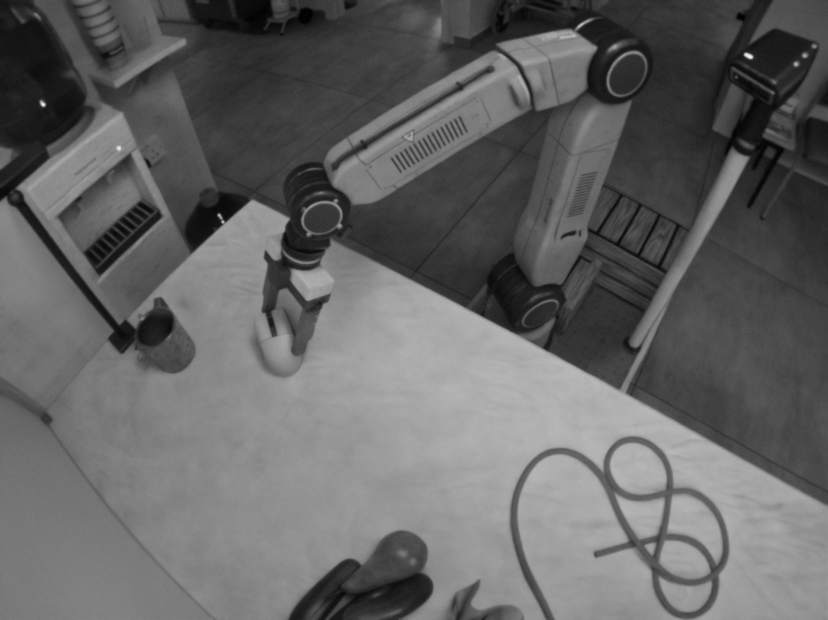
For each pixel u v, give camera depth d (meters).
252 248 1.054
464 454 0.779
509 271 1.055
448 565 0.677
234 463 0.779
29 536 0.402
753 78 0.537
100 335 1.642
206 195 1.505
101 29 0.993
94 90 1.175
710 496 0.698
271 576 0.670
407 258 1.950
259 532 0.712
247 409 0.837
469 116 0.611
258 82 2.877
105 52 1.047
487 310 1.193
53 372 1.486
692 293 1.805
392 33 3.205
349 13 3.510
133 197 1.253
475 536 0.702
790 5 1.714
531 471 0.756
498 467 0.764
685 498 0.703
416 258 1.949
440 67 2.854
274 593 0.654
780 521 0.655
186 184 1.711
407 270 1.916
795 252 1.923
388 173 0.641
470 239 1.997
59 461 0.698
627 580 0.637
